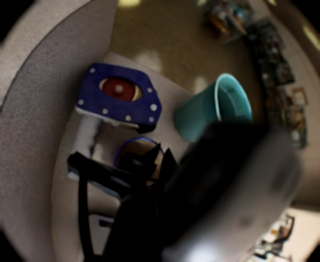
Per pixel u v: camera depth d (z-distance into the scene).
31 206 0.076
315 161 1.544
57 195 0.164
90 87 0.160
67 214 0.168
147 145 0.220
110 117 0.177
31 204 0.077
